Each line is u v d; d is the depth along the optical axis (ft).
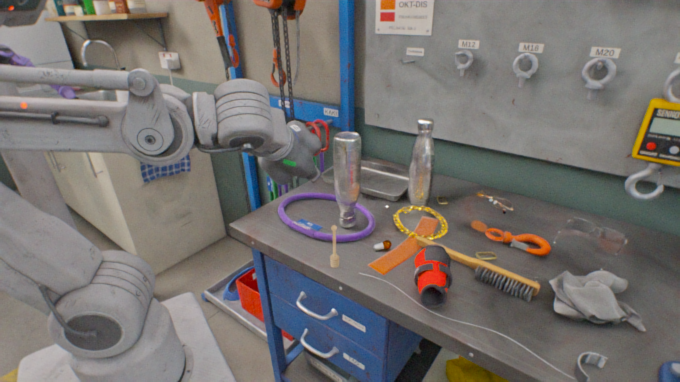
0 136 1.201
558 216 3.328
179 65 6.598
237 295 6.133
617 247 2.886
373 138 4.599
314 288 3.125
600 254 2.811
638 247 2.879
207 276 6.901
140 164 5.882
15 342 5.525
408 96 3.964
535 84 3.161
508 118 3.416
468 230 3.153
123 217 6.132
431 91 3.779
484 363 2.079
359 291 2.524
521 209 3.454
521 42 3.098
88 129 1.261
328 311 3.135
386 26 3.786
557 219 3.282
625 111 2.839
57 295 1.526
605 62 2.710
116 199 5.979
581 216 3.320
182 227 7.137
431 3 3.418
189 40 6.143
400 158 4.469
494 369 2.050
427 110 3.892
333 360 3.424
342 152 2.817
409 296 2.455
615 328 2.163
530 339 2.114
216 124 1.396
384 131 4.455
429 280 2.329
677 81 2.572
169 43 6.549
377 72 4.079
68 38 9.367
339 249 2.944
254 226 3.273
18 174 1.769
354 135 2.885
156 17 6.351
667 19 2.474
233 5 5.174
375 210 3.489
